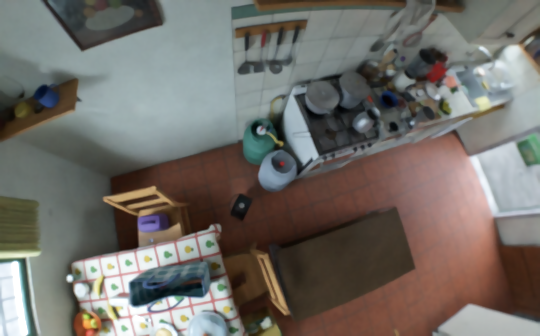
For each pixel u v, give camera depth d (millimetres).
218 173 2150
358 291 1427
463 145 2354
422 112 1091
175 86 1140
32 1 452
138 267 1178
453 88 1317
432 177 2193
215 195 2081
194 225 1985
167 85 1110
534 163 2147
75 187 1494
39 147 1168
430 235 1977
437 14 973
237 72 1174
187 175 2135
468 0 783
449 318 1653
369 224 1592
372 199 2100
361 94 1264
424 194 2126
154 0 640
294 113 1554
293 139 1735
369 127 1282
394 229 1579
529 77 1328
